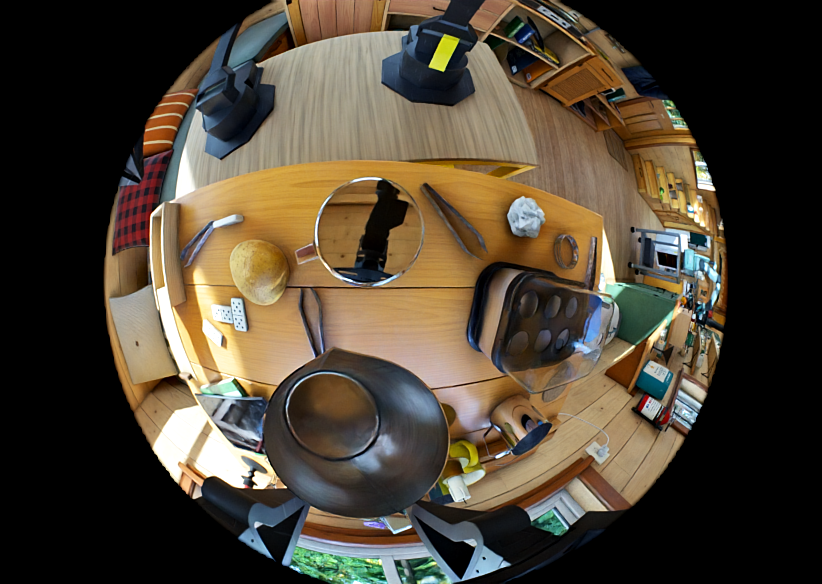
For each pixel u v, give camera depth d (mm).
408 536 191
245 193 205
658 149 709
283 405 119
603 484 163
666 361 377
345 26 400
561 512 187
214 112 149
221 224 184
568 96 835
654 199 1294
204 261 202
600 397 628
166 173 263
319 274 247
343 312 261
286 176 216
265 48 258
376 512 53
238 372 240
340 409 151
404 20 547
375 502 63
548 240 304
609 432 388
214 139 218
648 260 1202
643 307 940
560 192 1137
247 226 215
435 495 259
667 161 711
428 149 339
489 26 381
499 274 257
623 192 1336
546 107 1009
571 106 978
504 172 496
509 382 339
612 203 1296
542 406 387
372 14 332
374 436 151
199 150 214
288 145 285
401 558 137
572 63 410
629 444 253
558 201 297
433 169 252
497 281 251
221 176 257
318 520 203
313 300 251
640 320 960
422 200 256
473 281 288
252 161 273
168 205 131
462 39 162
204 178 242
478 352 310
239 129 230
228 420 224
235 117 191
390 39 255
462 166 991
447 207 264
